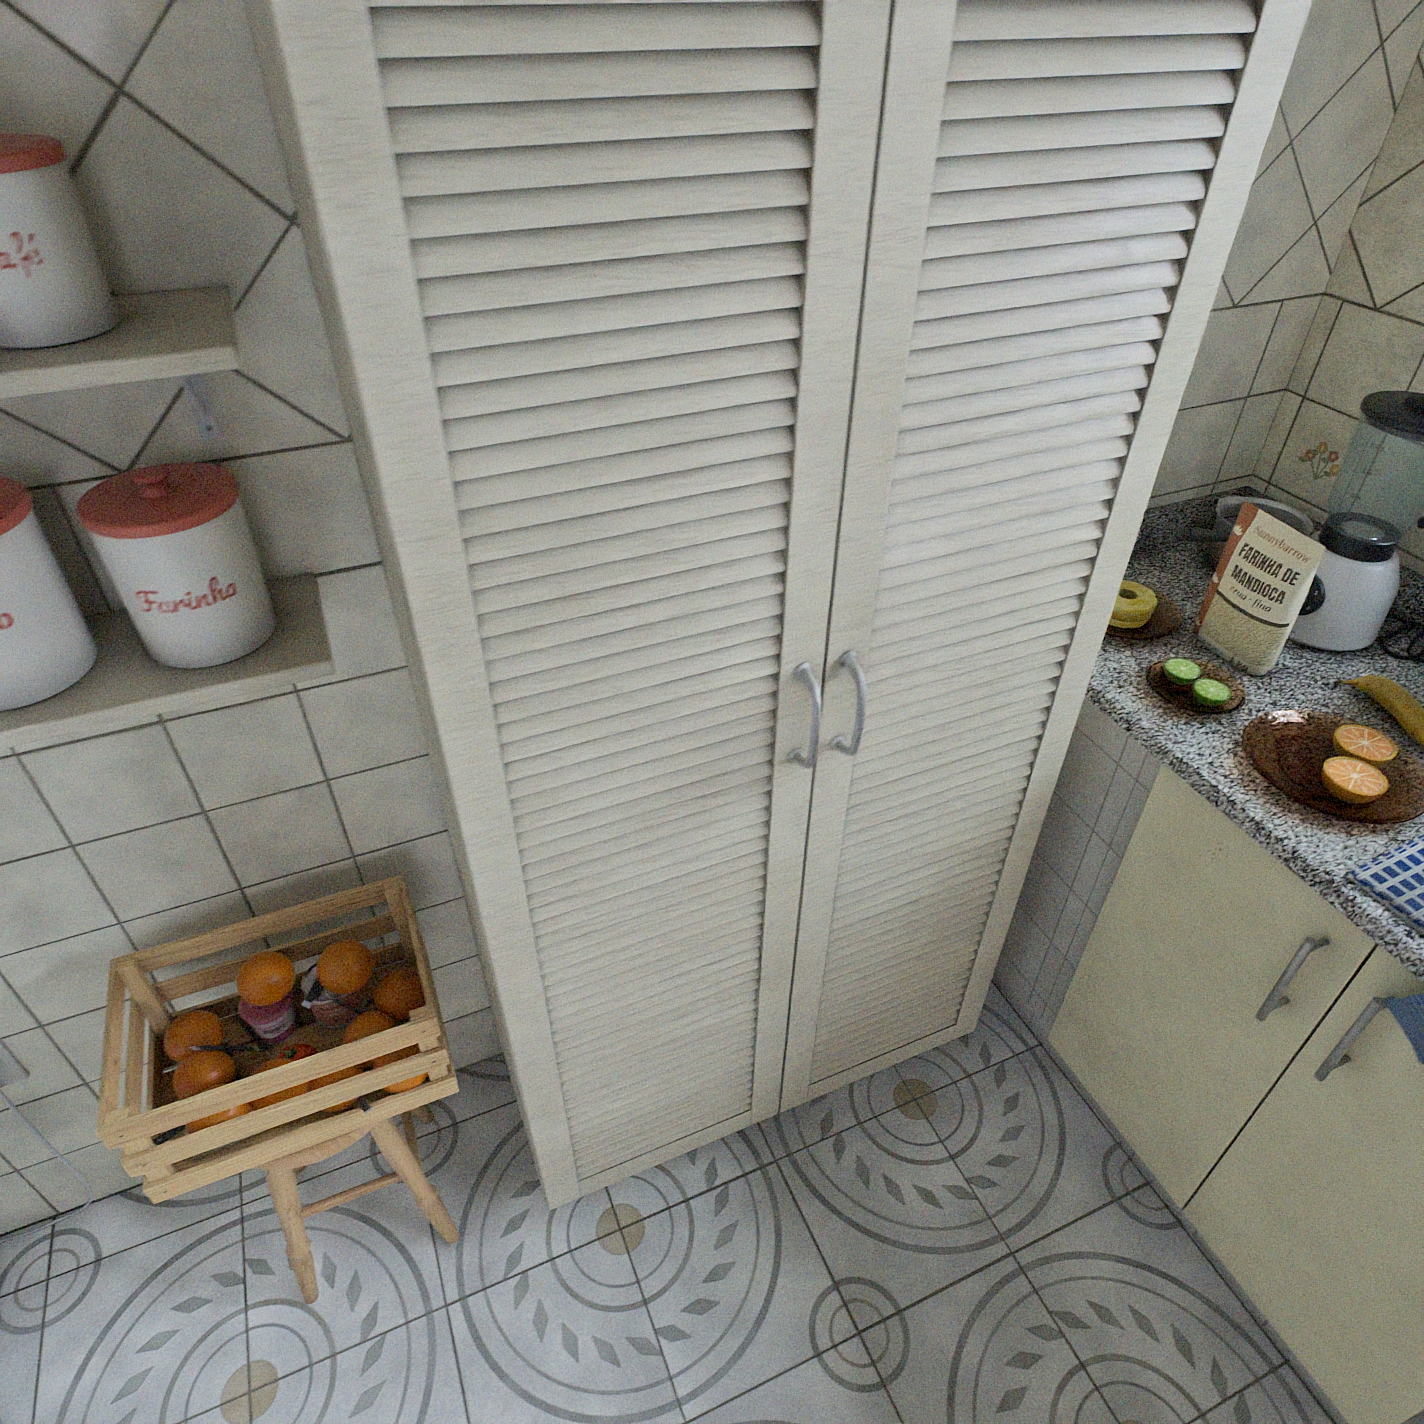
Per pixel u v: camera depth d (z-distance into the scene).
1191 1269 1.605
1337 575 1.432
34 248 0.750
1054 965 1.775
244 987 1.331
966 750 1.286
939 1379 1.480
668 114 0.679
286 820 1.360
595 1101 1.438
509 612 0.873
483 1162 1.739
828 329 0.823
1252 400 1.656
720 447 0.857
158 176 0.877
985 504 1.026
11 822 1.194
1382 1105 1.170
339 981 1.341
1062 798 1.630
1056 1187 1.710
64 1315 1.541
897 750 1.220
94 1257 1.609
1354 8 1.278
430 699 0.889
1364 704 1.394
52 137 0.769
